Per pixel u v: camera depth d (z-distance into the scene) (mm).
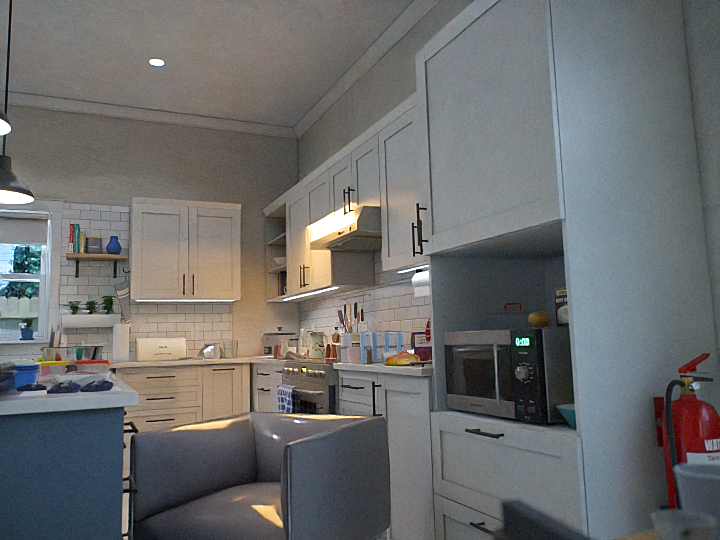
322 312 5036
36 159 4796
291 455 1814
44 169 4811
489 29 2031
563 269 2494
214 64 4364
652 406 1749
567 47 1788
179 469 2174
